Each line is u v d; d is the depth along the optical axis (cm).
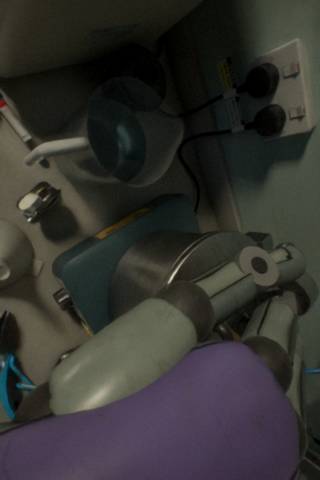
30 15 22.5
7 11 22.5
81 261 36.8
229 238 33.3
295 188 46.1
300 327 62.3
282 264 10.6
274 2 35.3
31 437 5.1
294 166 44.3
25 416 5.9
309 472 81.5
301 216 47.9
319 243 48.0
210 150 53.6
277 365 7.3
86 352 6.7
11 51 27.8
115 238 39.7
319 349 61.3
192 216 48.1
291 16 34.7
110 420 5.4
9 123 36.2
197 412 5.7
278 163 46.1
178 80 50.8
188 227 47.8
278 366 7.3
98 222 45.4
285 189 47.6
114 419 5.4
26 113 37.3
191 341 7.4
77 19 26.2
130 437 5.2
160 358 6.5
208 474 5.3
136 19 31.7
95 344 6.8
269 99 39.6
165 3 30.5
